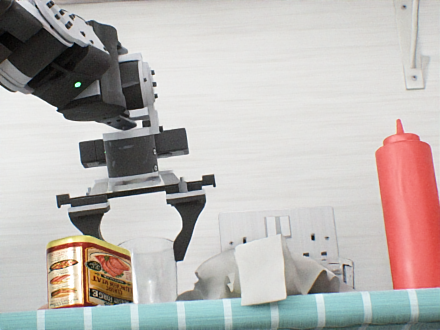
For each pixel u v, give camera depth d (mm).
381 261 1615
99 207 1396
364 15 1742
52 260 1253
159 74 1706
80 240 1248
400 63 1717
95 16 1737
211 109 1689
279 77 1707
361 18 1741
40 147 1666
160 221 1631
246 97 1696
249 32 1731
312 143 1673
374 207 1641
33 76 1219
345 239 1625
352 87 1703
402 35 1726
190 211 1402
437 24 1739
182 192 1393
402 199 1250
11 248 1615
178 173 1655
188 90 1698
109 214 1633
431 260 1225
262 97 1696
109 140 1396
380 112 1690
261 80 1705
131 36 1727
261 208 1639
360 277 1607
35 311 1164
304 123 1683
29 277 1602
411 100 1697
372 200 1645
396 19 1736
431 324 1200
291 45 1724
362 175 1657
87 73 1263
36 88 1254
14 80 1204
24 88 1233
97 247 1258
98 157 1469
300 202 1642
